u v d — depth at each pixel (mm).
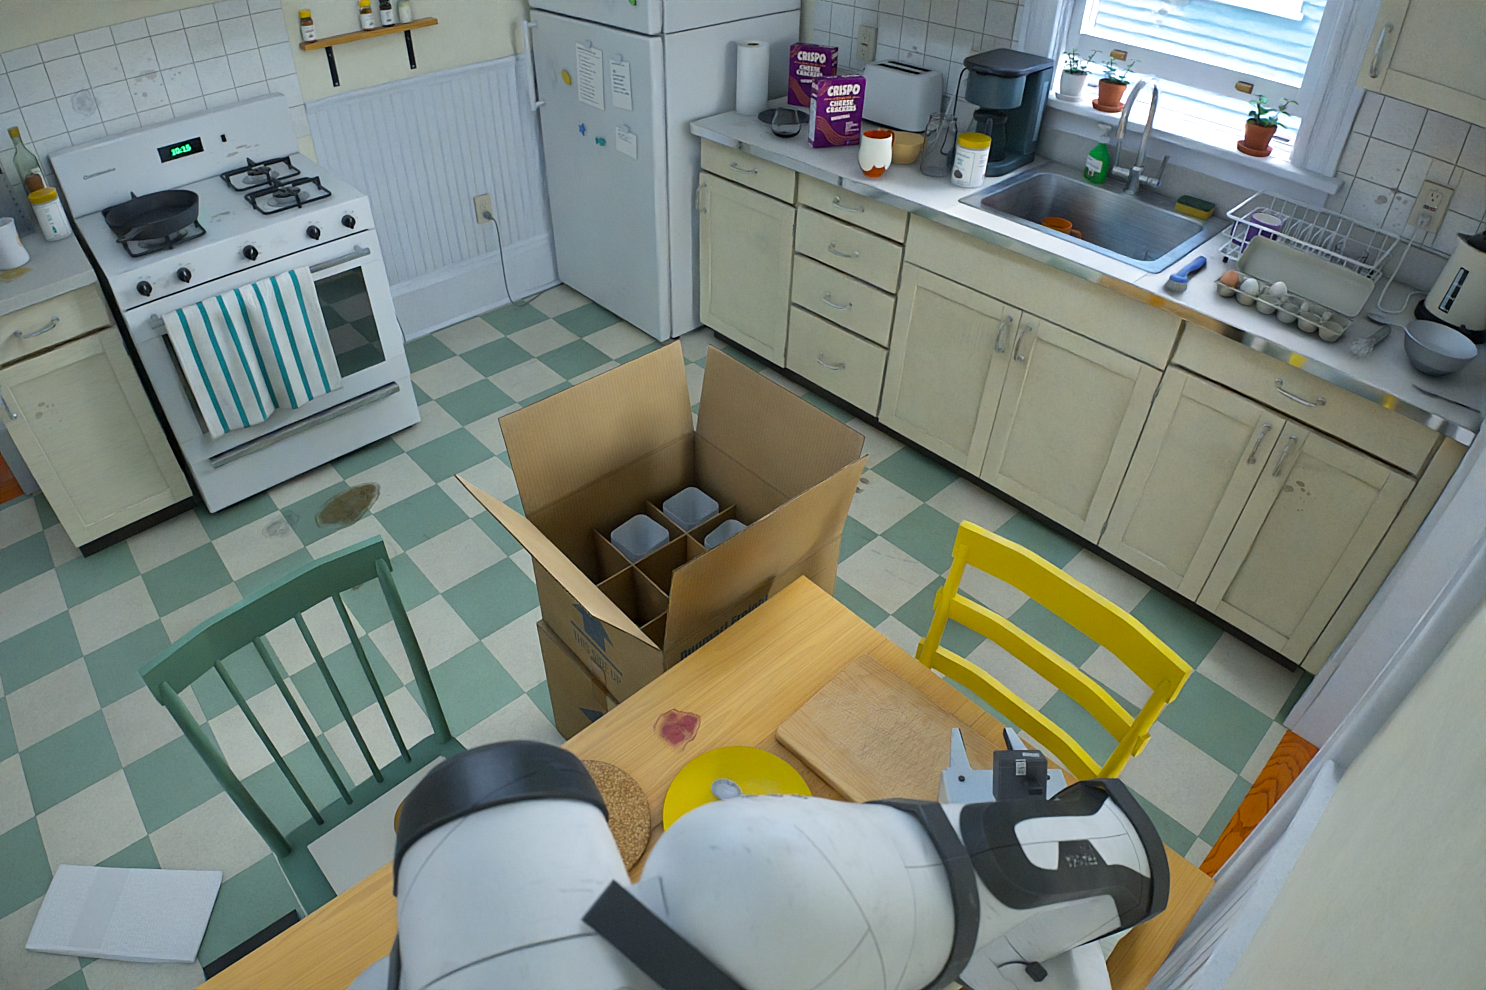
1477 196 1821
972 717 1253
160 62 2503
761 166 2838
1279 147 2263
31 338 2118
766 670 1324
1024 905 438
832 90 2612
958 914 416
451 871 354
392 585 1382
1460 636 692
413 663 1463
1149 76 2167
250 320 2382
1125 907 532
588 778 415
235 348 2374
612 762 1202
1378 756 730
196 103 2634
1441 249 1935
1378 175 1983
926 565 2533
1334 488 1855
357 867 1352
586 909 349
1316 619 2003
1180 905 1019
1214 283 2000
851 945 358
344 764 2023
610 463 1757
